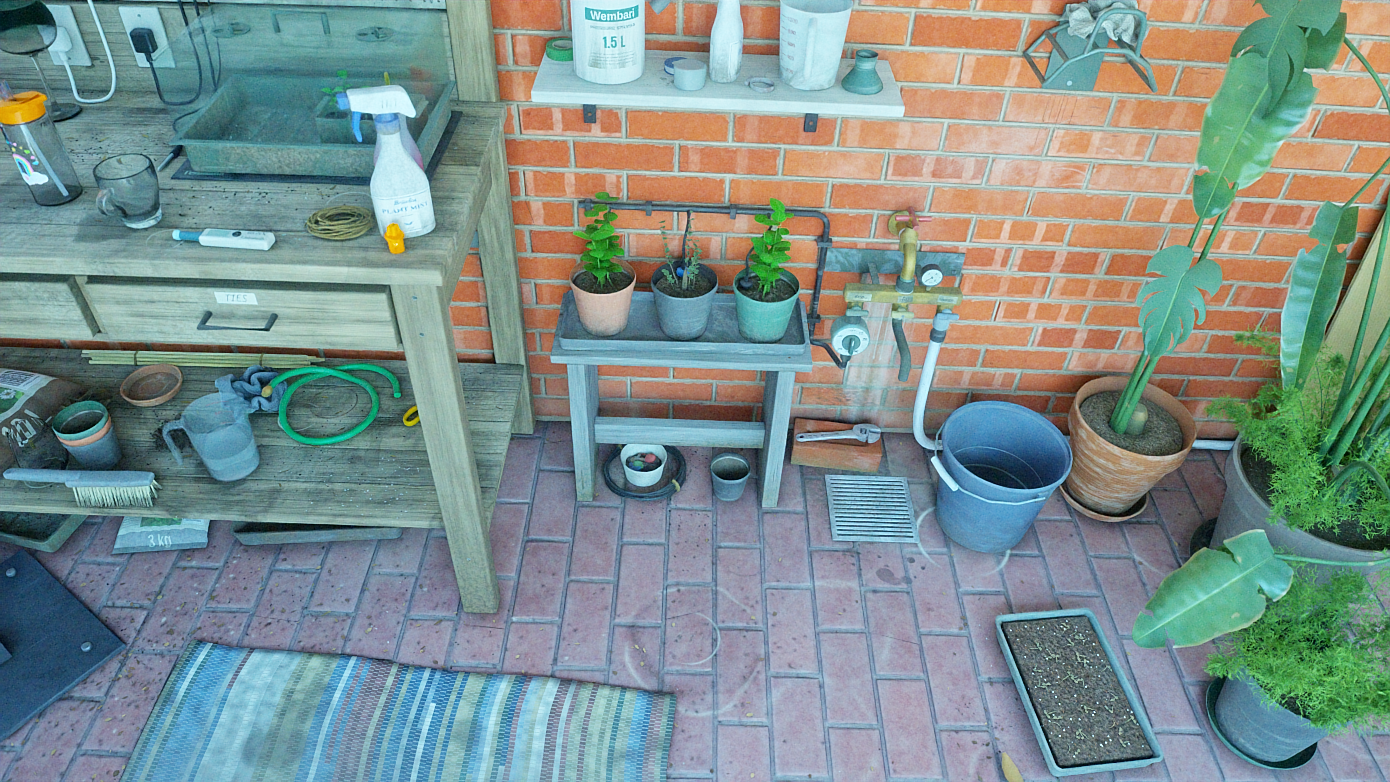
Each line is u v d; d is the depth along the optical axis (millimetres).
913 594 1997
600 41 1529
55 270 1315
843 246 1992
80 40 1638
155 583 1936
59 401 1976
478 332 2159
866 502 2182
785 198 1914
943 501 2081
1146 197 1902
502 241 1932
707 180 1888
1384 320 2030
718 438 2143
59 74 1690
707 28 1680
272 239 1339
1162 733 1771
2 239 1332
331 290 1357
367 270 1312
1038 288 2060
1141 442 2044
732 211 1911
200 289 1351
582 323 1906
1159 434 2065
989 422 2128
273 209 1417
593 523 2108
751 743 1729
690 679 1825
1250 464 1909
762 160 1857
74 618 1849
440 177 1507
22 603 1869
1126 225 1948
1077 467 2134
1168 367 2210
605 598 1958
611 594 1967
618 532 2093
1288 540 1751
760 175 1883
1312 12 1405
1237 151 1517
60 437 1777
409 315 1397
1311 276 1618
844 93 1595
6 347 2125
